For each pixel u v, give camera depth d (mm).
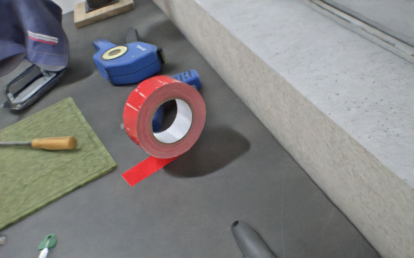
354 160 493
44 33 1072
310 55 619
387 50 579
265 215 616
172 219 657
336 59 594
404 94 505
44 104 1041
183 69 993
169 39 1131
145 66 995
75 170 805
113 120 908
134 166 775
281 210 615
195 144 777
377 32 594
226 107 837
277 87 632
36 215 746
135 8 1361
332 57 601
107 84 1034
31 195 784
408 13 633
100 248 652
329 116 510
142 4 1371
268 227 599
